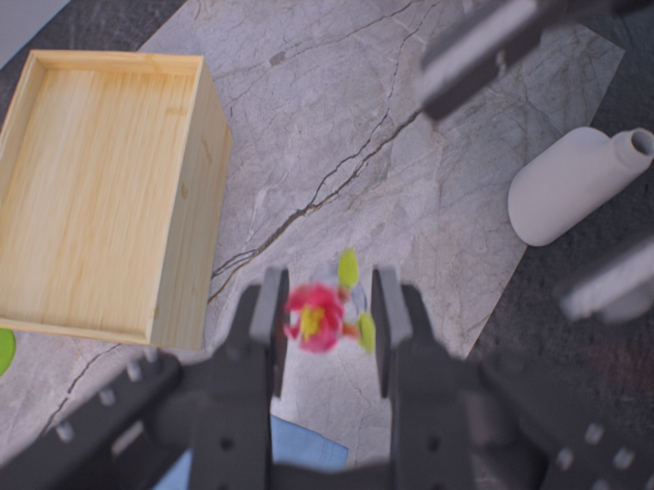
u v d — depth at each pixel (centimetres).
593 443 7.4
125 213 36.9
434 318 47.8
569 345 47.3
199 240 42.9
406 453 6.9
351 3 59.6
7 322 32.1
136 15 58.5
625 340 47.6
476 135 54.3
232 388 8.9
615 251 10.6
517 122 55.0
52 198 37.2
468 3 60.3
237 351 9.7
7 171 37.0
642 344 47.5
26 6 53.8
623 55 58.9
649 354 47.2
